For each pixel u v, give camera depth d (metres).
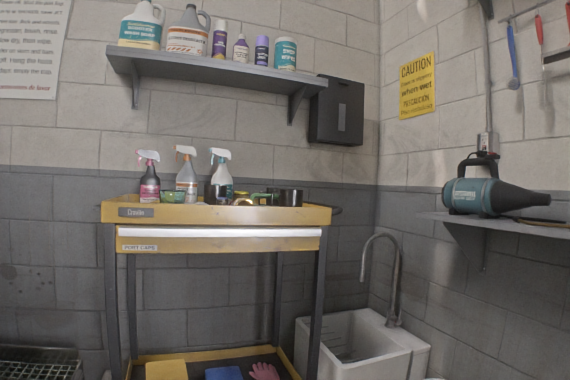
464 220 0.829
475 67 1.085
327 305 1.622
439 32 1.259
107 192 1.230
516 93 0.919
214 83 1.356
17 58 1.061
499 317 0.938
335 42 1.588
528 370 0.785
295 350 1.489
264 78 1.266
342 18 1.600
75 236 1.186
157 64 1.127
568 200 0.741
